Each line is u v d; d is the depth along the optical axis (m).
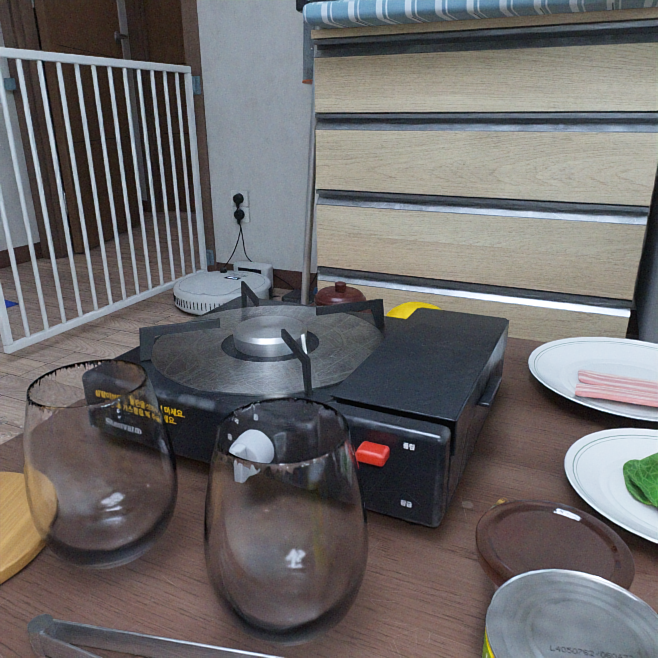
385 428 0.412
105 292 2.173
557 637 0.232
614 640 0.230
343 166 1.404
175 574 0.401
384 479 0.426
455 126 1.274
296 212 2.076
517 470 0.514
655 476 0.479
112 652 0.343
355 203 1.427
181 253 2.123
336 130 1.383
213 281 2.003
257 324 0.596
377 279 1.477
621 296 1.238
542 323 1.326
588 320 1.282
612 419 0.597
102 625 0.361
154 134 3.739
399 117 1.311
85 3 2.752
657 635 0.232
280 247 2.150
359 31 1.284
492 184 1.274
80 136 2.717
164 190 1.990
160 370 0.531
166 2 3.437
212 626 0.360
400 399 0.442
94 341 1.709
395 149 1.339
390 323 0.651
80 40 2.707
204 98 2.083
